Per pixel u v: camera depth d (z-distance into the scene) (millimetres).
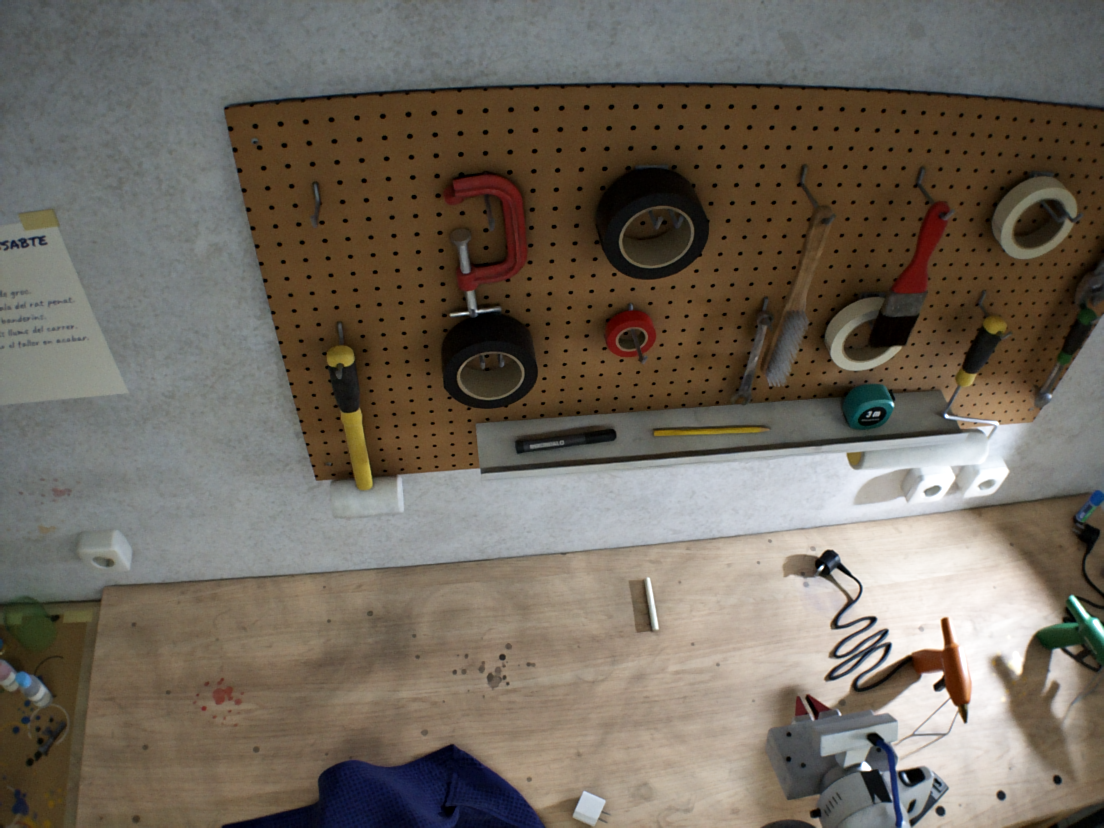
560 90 835
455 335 1049
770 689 1420
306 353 1071
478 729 1357
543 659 1439
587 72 846
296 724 1343
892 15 824
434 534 1473
